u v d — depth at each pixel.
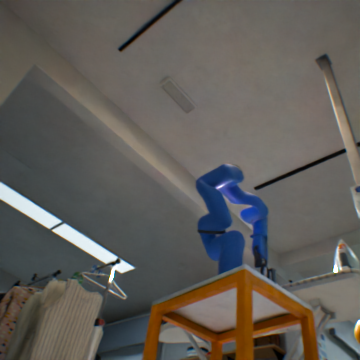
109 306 5.985
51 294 2.507
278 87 2.736
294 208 3.706
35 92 3.030
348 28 2.365
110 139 2.936
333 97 2.206
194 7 2.384
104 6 2.447
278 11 2.341
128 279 5.228
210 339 1.465
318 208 3.663
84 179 3.758
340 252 1.480
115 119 2.949
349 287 1.367
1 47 2.334
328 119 2.889
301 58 2.551
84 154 3.493
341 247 1.488
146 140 3.167
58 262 5.104
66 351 2.317
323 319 1.496
